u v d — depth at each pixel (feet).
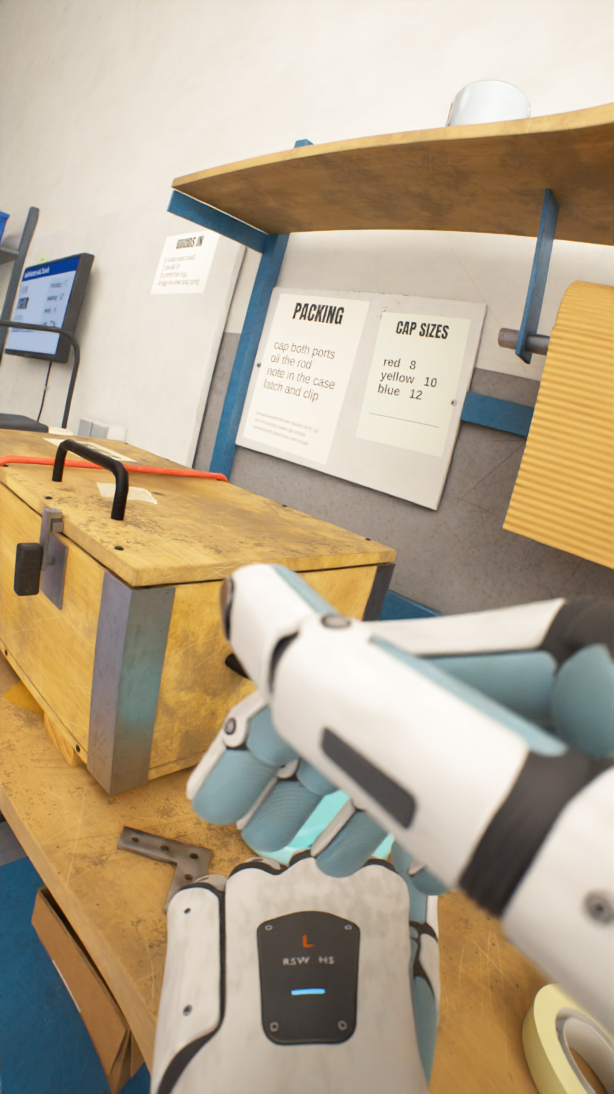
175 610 1.038
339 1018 0.323
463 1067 0.675
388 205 2.138
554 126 1.216
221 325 3.359
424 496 2.474
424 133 1.484
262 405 3.117
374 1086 0.284
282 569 0.290
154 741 1.102
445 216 2.084
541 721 0.216
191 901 0.456
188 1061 0.307
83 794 1.090
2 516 1.397
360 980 0.358
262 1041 0.308
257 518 1.595
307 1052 0.300
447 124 1.659
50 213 5.689
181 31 3.966
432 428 2.440
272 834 0.367
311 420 2.889
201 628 1.109
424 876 0.363
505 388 2.284
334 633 0.217
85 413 4.451
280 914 0.439
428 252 2.495
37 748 1.187
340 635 0.216
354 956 0.383
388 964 0.374
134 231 4.075
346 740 0.186
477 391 2.372
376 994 0.344
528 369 2.209
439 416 2.415
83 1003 2.065
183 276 3.588
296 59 3.041
